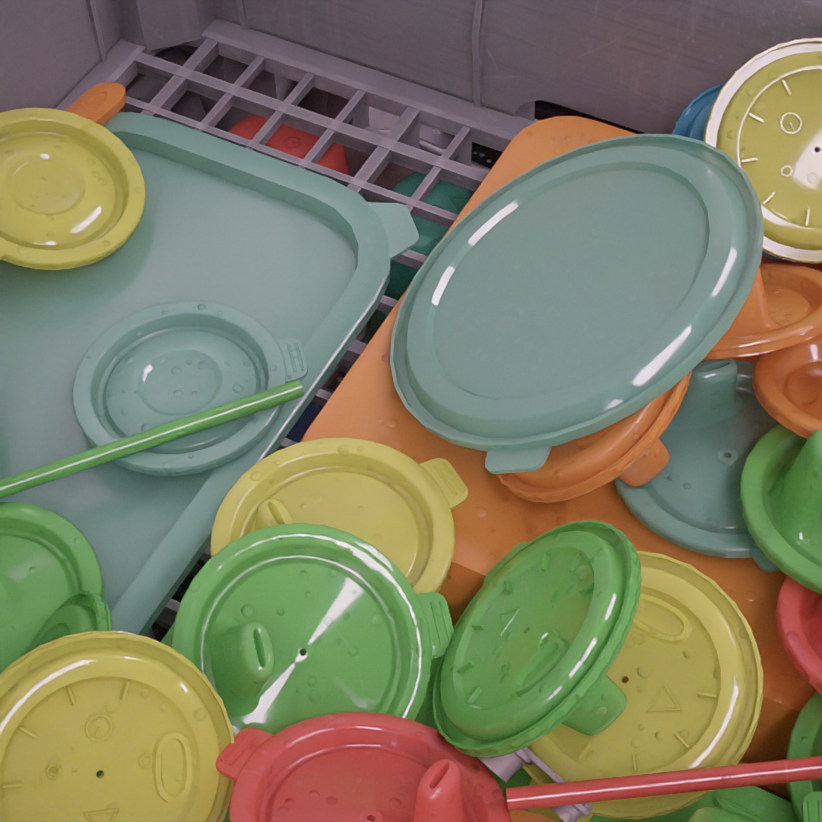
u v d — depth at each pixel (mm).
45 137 662
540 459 505
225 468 581
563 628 459
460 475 546
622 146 580
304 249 651
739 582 518
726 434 546
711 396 535
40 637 507
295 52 722
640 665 476
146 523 577
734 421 549
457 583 529
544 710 444
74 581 555
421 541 528
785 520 510
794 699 492
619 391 501
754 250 510
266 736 470
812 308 550
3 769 443
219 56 757
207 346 607
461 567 526
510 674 464
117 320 633
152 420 587
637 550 527
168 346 607
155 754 457
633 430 500
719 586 518
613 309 525
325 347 612
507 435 517
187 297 638
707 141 570
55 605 547
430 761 477
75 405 591
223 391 594
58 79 698
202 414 579
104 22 713
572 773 468
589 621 448
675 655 475
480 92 688
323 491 539
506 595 492
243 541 492
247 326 610
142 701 456
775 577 519
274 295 637
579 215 563
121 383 599
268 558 498
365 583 502
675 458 541
